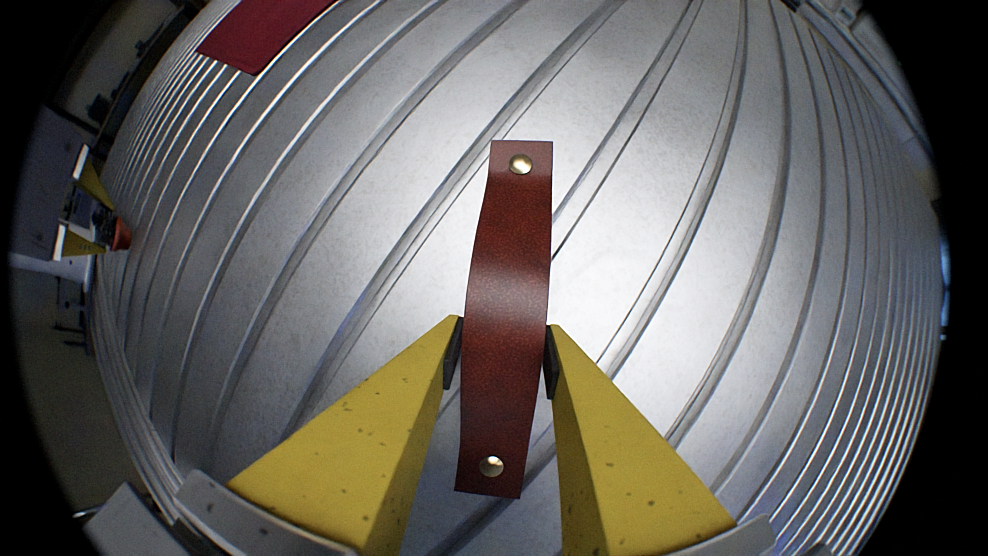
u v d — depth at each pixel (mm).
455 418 137
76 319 728
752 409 116
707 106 142
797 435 105
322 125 169
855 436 76
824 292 114
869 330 93
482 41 164
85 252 107
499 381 120
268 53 191
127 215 212
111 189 255
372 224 154
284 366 150
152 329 174
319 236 158
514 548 123
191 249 181
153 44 509
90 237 203
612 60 152
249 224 176
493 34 164
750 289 137
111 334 172
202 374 158
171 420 160
